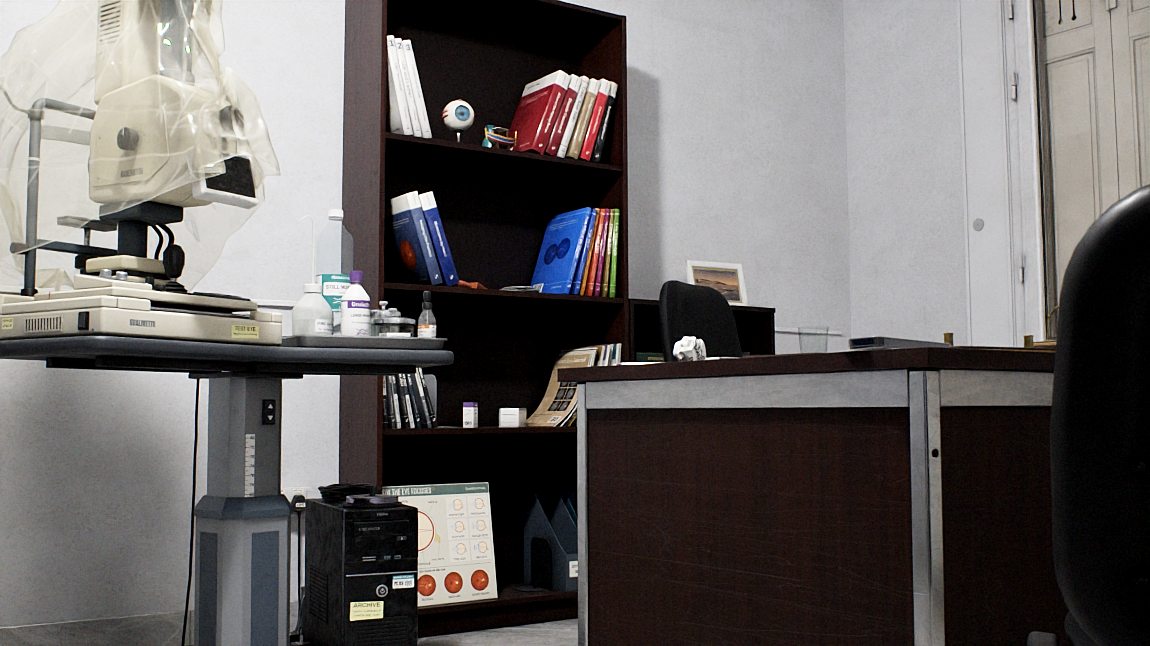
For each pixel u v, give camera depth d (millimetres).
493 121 3930
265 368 2434
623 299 3865
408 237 3509
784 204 4740
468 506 3570
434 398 3535
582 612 2074
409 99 3469
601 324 3966
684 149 4451
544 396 3919
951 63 4536
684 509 1859
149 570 3226
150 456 3248
